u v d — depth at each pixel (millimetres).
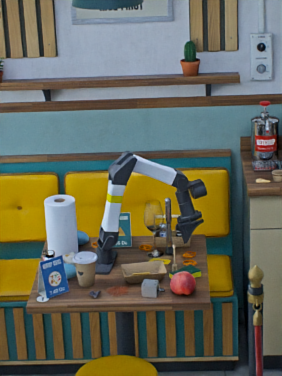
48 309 3633
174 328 4417
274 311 4376
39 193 4599
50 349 4485
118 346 4007
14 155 4653
